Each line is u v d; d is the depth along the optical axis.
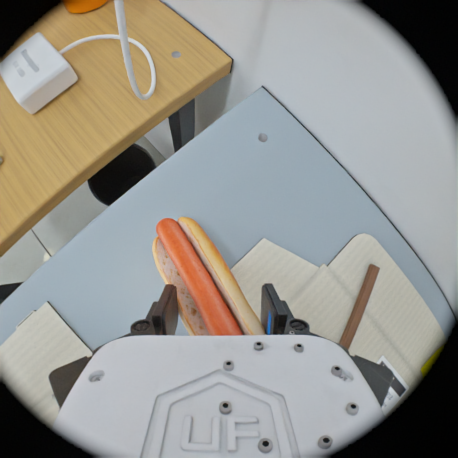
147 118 0.250
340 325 0.227
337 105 0.212
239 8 0.211
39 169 0.231
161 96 0.254
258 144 0.254
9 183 0.227
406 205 0.224
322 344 0.082
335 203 0.250
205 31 0.274
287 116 0.262
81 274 0.219
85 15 0.267
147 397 0.062
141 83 0.255
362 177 0.251
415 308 0.236
